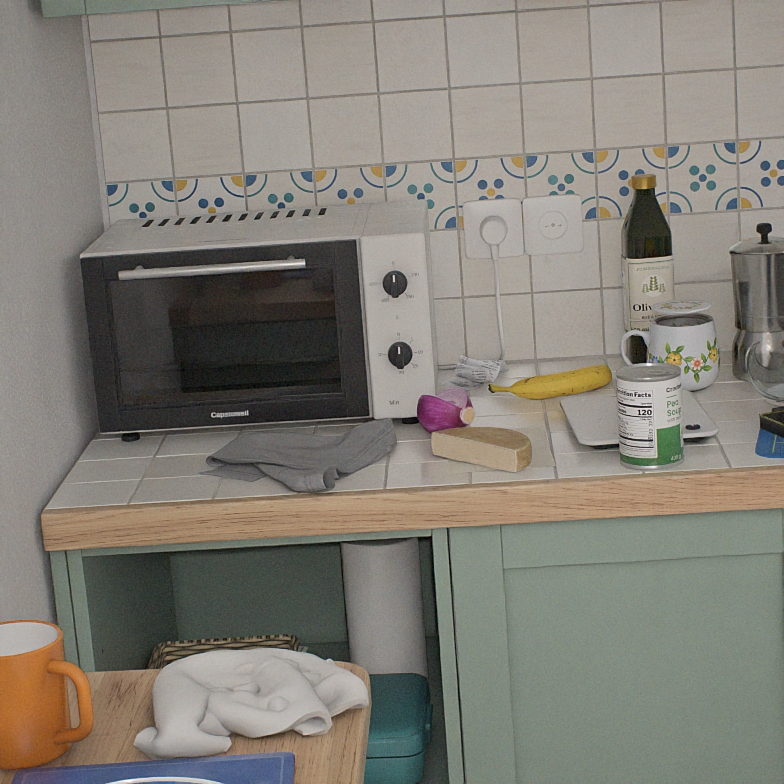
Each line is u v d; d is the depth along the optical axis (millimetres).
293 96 2689
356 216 2563
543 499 2183
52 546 2215
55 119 2472
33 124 2345
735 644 2254
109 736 1531
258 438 2383
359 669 1635
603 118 2683
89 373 2587
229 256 2401
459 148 2699
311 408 2446
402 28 2661
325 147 2705
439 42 2664
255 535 2204
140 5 2348
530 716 2283
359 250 2408
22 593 2146
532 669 2269
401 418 2513
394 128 2695
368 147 2703
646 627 2252
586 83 2672
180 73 2686
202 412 2451
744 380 2576
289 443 2377
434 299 2756
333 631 2871
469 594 2240
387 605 2610
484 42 2663
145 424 2458
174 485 2283
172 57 2681
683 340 2504
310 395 2446
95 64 2686
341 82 2682
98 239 2527
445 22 2660
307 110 2694
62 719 1491
